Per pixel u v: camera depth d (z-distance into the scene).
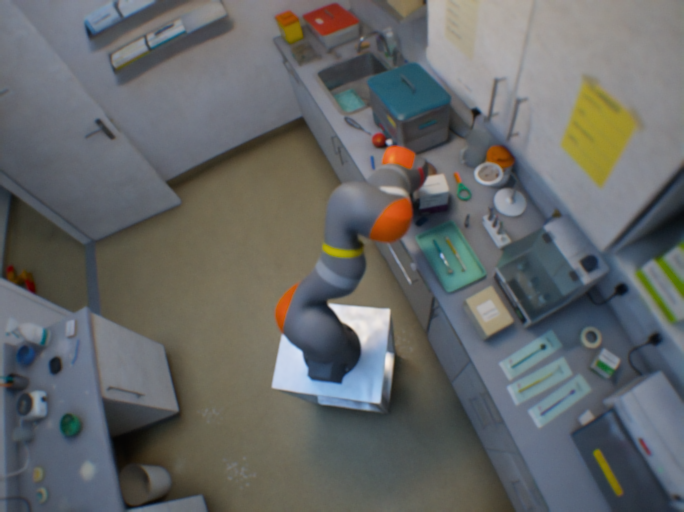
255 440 2.226
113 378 1.797
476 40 0.918
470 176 1.684
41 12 1.708
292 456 2.146
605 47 0.555
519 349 1.325
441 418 2.083
